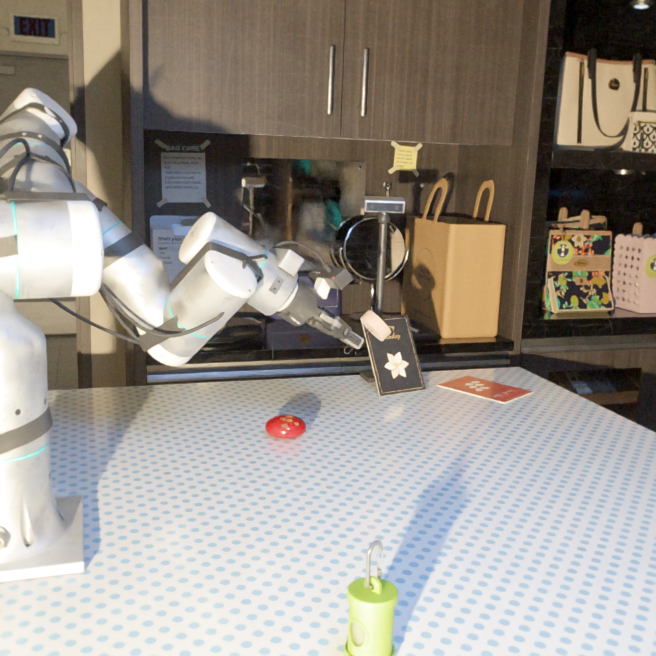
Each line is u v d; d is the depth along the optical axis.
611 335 2.405
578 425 1.558
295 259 1.353
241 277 1.250
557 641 0.839
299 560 0.989
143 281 1.267
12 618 0.843
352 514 1.124
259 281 1.319
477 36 2.148
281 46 1.996
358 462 1.321
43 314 5.991
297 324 1.403
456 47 2.136
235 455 1.332
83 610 0.863
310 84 2.038
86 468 1.253
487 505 1.171
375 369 1.715
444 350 2.204
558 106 2.362
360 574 0.961
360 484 1.231
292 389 1.730
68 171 1.135
